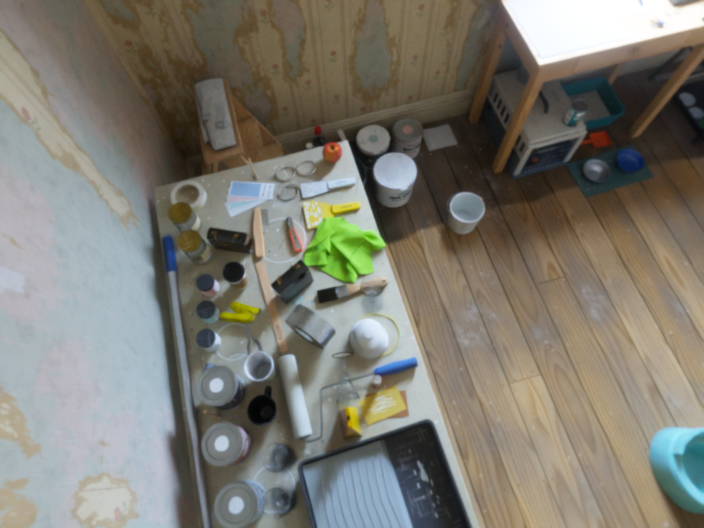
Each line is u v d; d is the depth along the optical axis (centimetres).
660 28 186.5
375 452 124.3
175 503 119.4
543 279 229.3
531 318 221.9
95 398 94.8
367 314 142.6
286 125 241.5
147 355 126.8
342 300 144.6
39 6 117.6
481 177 253.2
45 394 79.3
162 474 116.3
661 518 188.2
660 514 188.7
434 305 226.1
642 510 189.5
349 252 149.0
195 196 161.1
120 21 169.8
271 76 210.5
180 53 187.9
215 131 178.3
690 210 241.3
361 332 135.3
